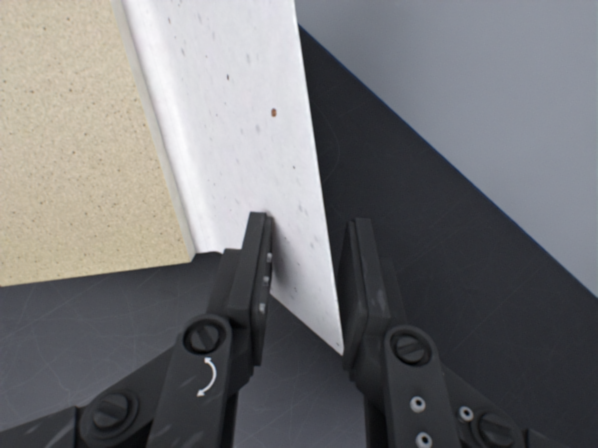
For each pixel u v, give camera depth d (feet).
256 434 0.726
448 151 0.905
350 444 0.740
